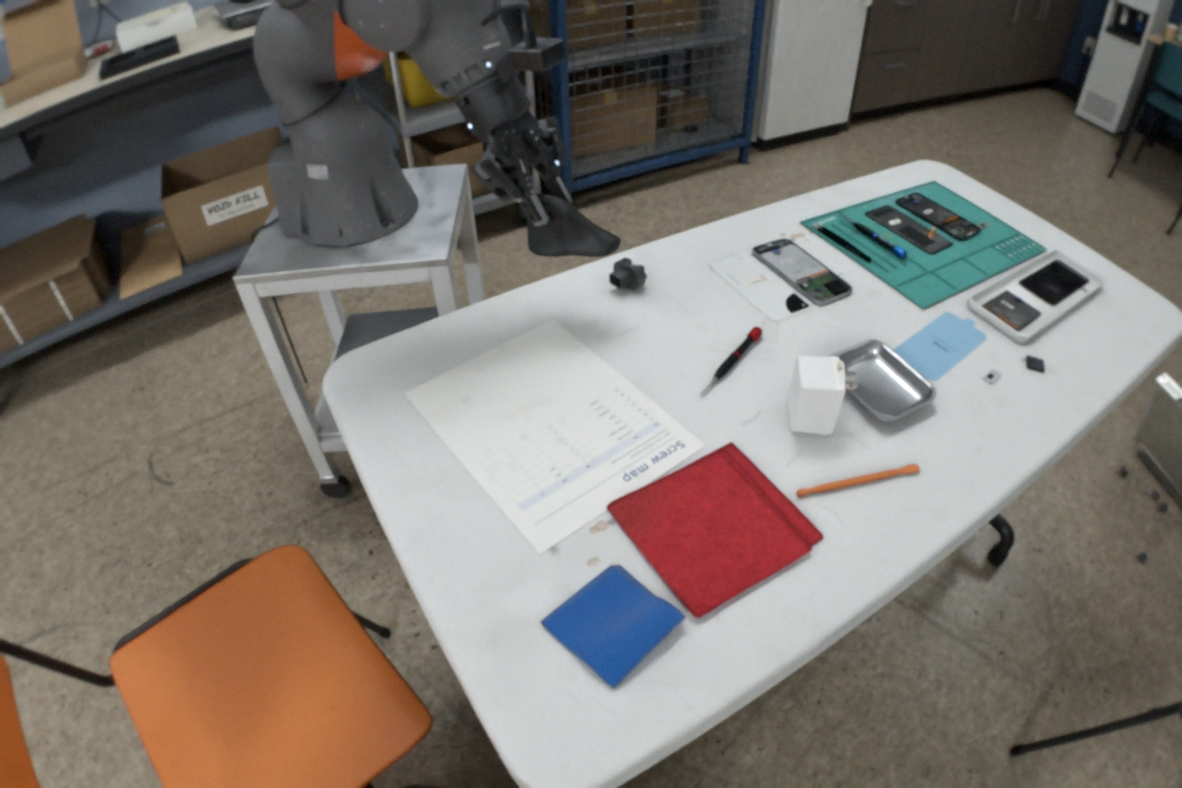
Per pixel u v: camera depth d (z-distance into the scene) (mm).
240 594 907
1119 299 948
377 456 725
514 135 746
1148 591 1372
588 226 792
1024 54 3515
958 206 1126
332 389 799
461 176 1365
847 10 2611
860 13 2658
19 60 1413
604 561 636
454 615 595
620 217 2503
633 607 594
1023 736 1165
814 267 965
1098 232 2568
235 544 1497
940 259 999
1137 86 3264
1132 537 1484
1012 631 1332
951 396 789
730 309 904
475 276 1579
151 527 1520
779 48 2568
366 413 771
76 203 2014
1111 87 3324
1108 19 3141
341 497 1596
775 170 2803
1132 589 1380
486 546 647
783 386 801
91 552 1457
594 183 2465
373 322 1562
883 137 3117
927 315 901
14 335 1659
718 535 645
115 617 1338
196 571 1439
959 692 1245
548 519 669
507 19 2522
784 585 616
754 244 1018
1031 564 1449
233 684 815
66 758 1091
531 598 608
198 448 1707
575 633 578
